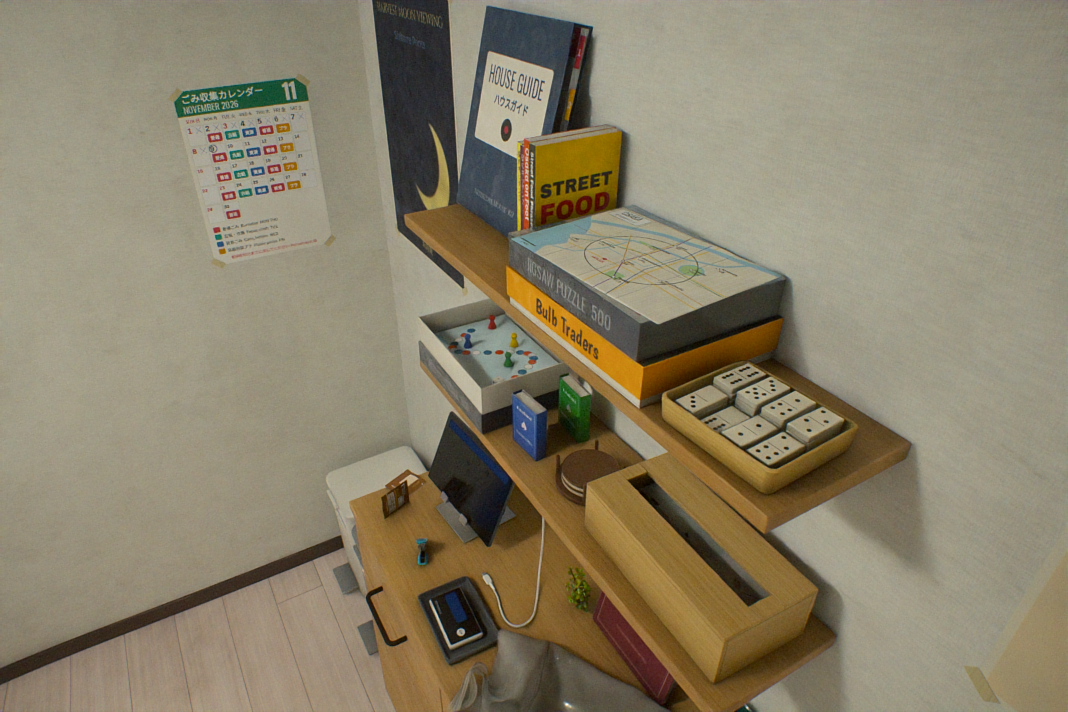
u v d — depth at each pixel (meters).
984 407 0.579
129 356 1.740
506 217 1.051
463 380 1.123
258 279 1.812
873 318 0.652
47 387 1.674
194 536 2.085
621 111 0.891
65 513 1.846
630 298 0.686
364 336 2.050
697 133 0.785
